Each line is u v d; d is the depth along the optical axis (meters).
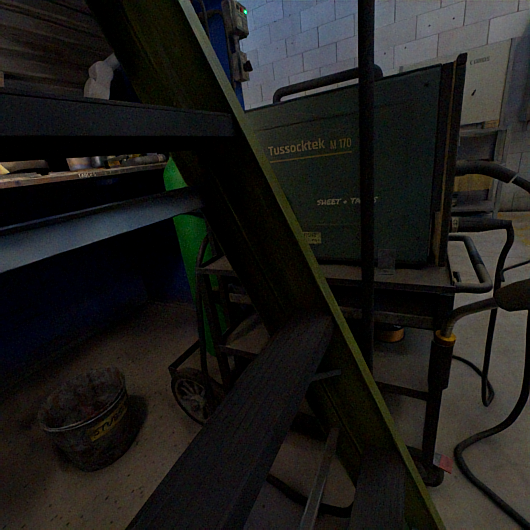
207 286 0.800
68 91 1.133
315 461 0.843
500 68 2.632
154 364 1.383
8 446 1.036
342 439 0.557
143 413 1.101
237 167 0.416
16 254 0.240
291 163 0.642
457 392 1.003
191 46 0.371
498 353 1.150
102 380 1.036
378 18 2.927
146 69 0.408
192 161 0.440
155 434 1.004
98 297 1.754
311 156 0.616
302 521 0.418
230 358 1.115
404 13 2.821
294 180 0.654
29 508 0.820
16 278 1.377
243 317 1.022
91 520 0.771
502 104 2.710
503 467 0.762
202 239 0.947
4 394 1.314
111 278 1.825
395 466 0.486
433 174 0.529
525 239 2.249
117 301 1.872
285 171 0.656
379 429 0.510
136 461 0.916
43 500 0.837
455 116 0.478
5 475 0.928
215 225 0.463
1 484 0.900
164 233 1.751
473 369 1.090
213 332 0.853
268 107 0.619
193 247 0.958
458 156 3.059
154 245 1.827
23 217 1.388
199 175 0.445
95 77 1.031
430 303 0.563
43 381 1.367
